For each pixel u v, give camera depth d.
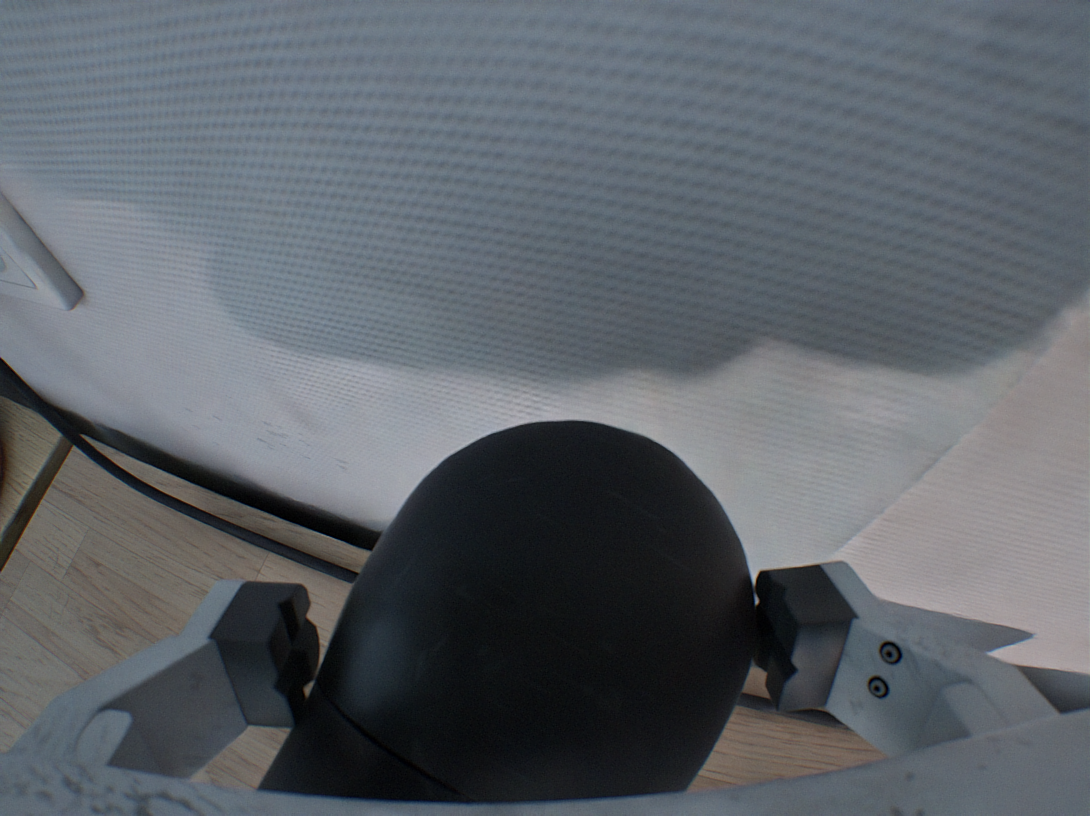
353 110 0.097
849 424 0.125
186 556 0.329
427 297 0.137
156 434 0.349
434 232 0.118
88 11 0.089
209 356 0.210
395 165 0.105
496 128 0.092
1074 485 0.111
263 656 0.078
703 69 0.073
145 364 0.245
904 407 0.114
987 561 0.152
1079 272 0.073
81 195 0.145
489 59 0.082
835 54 0.064
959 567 0.160
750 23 0.065
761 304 0.105
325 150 0.107
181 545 0.333
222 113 0.105
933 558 0.161
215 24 0.086
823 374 0.115
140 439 0.382
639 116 0.082
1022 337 0.087
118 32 0.092
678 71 0.074
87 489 0.359
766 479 0.155
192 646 0.074
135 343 0.227
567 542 0.082
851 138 0.073
